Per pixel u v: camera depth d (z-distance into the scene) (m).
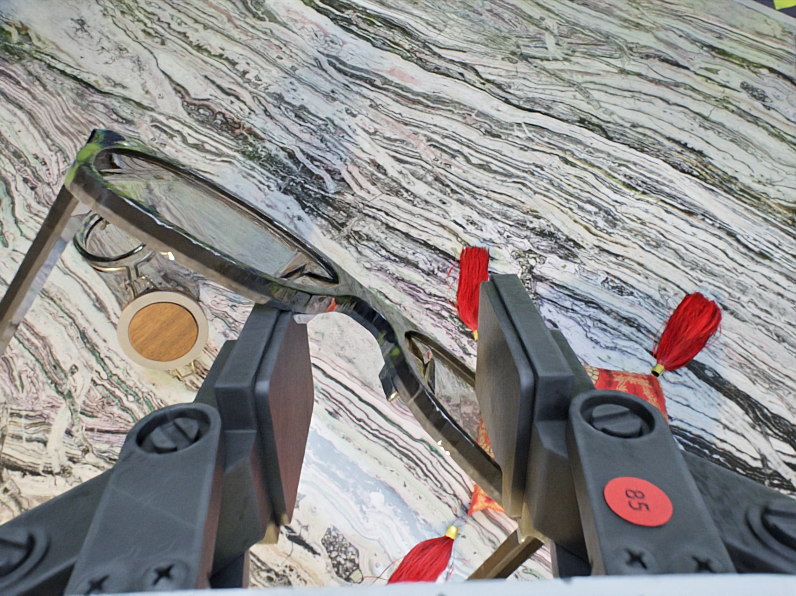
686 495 0.059
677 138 0.575
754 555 0.058
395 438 0.411
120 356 0.443
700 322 0.456
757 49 0.653
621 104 0.602
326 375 0.436
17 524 0.064
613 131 0.580
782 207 0.529
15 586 0.057
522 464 0.084
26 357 0.442
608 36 0.663
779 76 0.628
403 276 0.485
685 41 0.660
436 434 0.096
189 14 0.678
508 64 0.635
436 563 0.361
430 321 0.462
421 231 0.510
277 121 0.583
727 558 0.051
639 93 0.611
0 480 0.393
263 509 0.081
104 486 0.070
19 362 0.439
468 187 0.538
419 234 0.508
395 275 0.485
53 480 0.393
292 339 0.098
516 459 0.084
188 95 0.603
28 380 0.432
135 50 0.642
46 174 0.542
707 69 0.633
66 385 0.430
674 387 0.434
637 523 0.055
